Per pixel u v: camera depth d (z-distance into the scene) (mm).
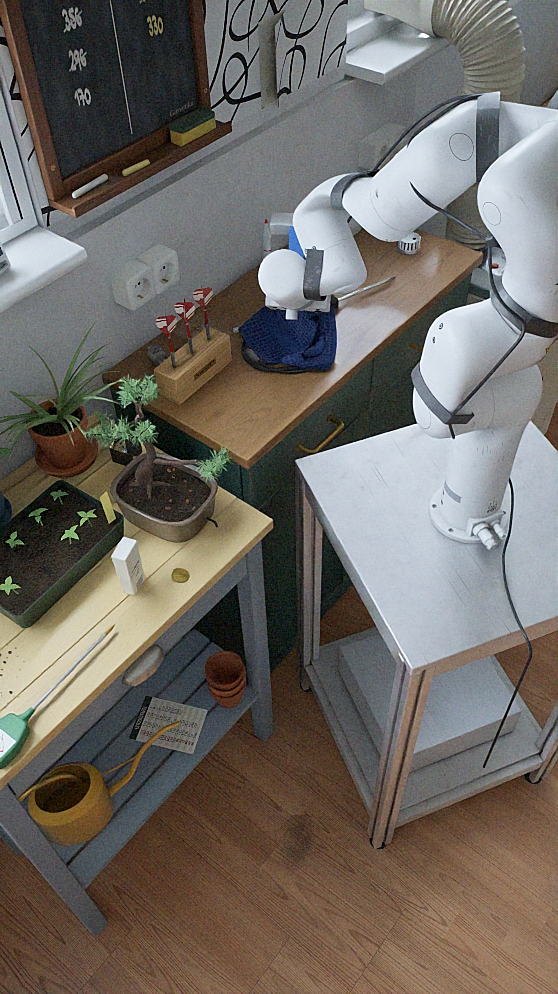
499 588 1200
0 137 1133
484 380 969
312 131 1634
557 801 1782
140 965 1596
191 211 1466
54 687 1104
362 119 1752
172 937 1627
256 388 1429
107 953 1611
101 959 1605
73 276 1319
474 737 1670
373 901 1659
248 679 1699
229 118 1457
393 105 1822
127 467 1313
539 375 1066
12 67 1085
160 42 1243
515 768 1694
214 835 1757
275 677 2006
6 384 1317
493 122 902
